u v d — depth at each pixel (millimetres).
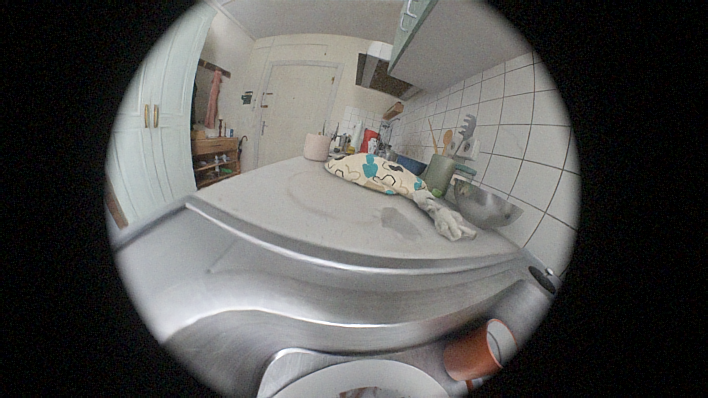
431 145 534
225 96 1035
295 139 1560
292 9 512
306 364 66
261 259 60
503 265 75
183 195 614
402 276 71
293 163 278
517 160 134
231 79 980
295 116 1437
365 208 148
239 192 108
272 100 1346
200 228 57
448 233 112
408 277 70
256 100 1313
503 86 127
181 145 513
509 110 133
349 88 1279
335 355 83
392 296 54
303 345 78
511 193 149
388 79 660
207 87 724
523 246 95
